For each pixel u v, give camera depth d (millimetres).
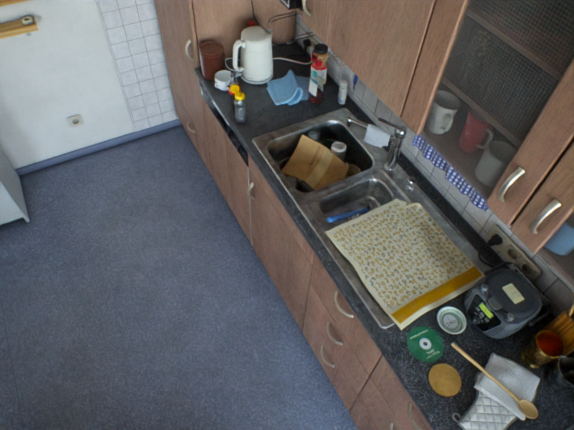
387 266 1618
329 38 1529
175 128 3381
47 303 2490
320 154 2036
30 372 2259
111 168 3114
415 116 1276
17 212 2694
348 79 2137
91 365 2295
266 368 2324
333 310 1776
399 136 1746
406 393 1436
